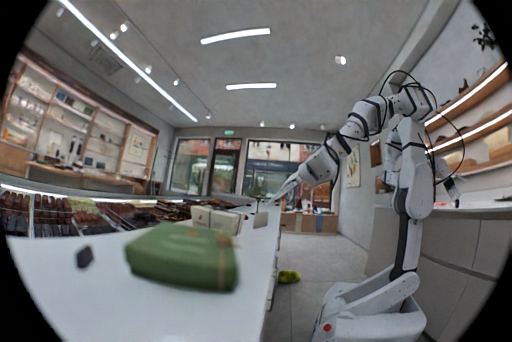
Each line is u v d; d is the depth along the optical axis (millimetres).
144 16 935
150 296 75
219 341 52
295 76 2246
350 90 2262
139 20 963
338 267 1473
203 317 74
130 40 1235
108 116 2308
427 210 346
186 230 200
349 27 1103
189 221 380
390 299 312
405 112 397
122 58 1534
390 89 1527
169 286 101
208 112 3781
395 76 1373
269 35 1501
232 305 98
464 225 213
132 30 1074
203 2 980
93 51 1034
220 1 997
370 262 1062
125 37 1139
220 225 307
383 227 1031
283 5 1037
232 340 55
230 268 120
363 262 1485
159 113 3907
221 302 99
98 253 88
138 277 92
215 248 158
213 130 4795
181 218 670
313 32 1338
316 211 3530
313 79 2233
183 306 80
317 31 1308
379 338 173
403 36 834
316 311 733
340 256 1821
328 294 665
